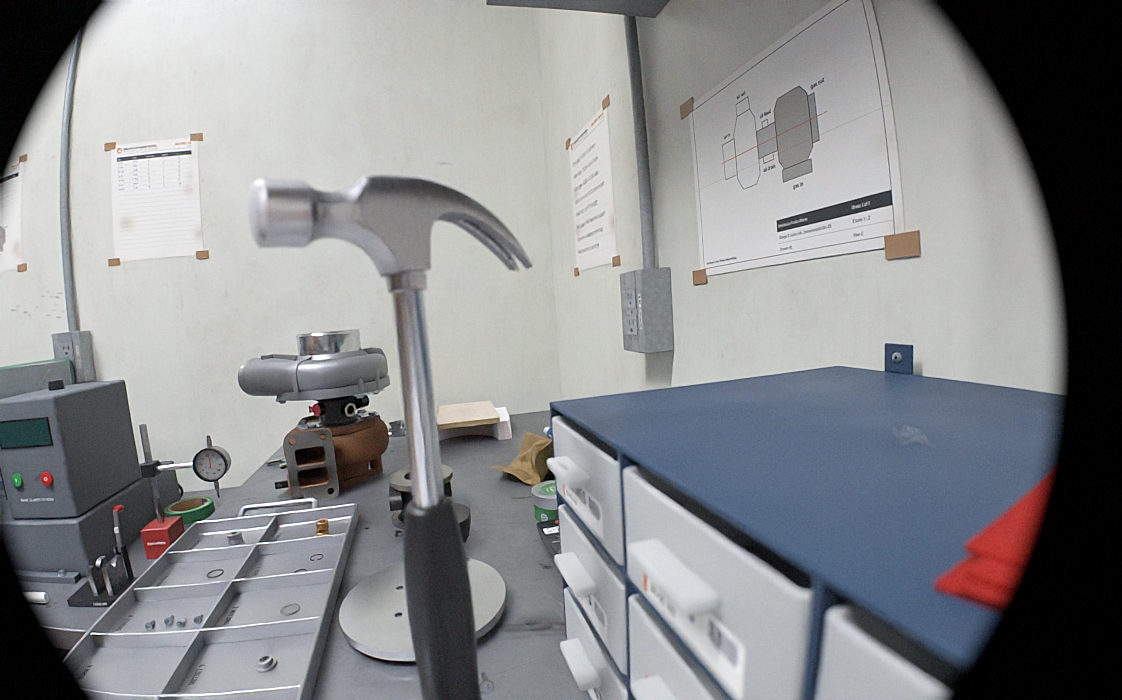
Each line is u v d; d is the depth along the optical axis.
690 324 0.636
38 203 0.952
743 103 0.480
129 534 0.788
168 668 0.334
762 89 0.450
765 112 0.451
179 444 1.076
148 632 0.358
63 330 0.994
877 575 0.099
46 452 0.639
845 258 0.385
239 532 0.564
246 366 0.770
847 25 0.339
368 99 1.105
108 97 0.970
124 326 1.028
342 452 0.742
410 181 0.207
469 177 1.172
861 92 0.341
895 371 0.333
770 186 0.460
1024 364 0.248
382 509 0.666
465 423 0.957
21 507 0.631
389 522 0.621
